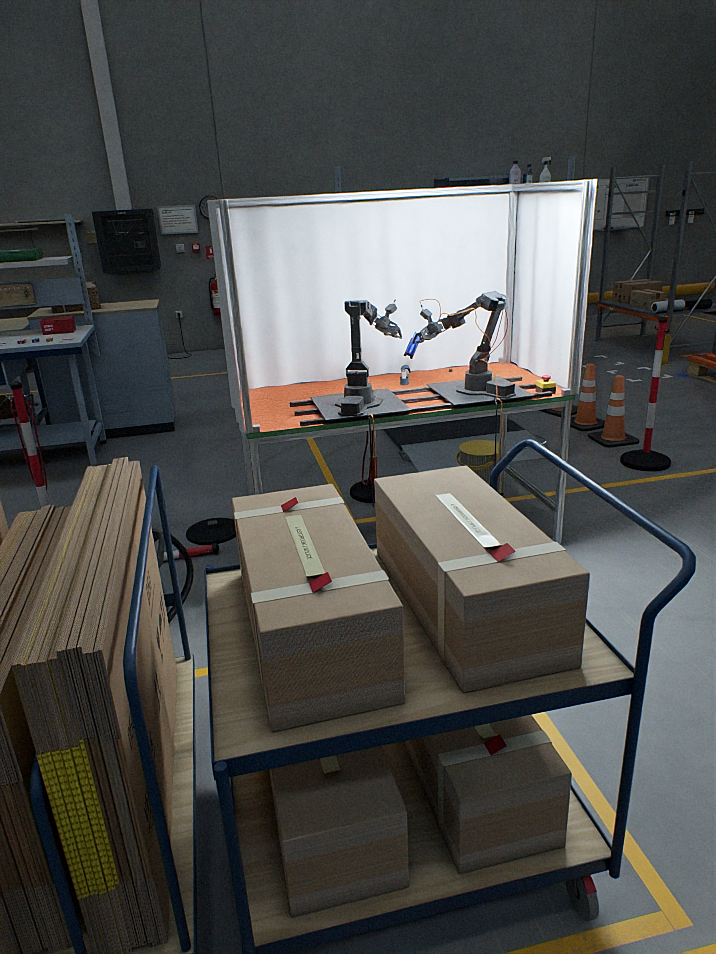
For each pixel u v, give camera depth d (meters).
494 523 1.629
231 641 1.646
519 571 1.422
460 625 1.389
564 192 3.032
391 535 1.819
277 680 1.317
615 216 8.925
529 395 3.067
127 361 5.214
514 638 1.417
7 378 4.406
